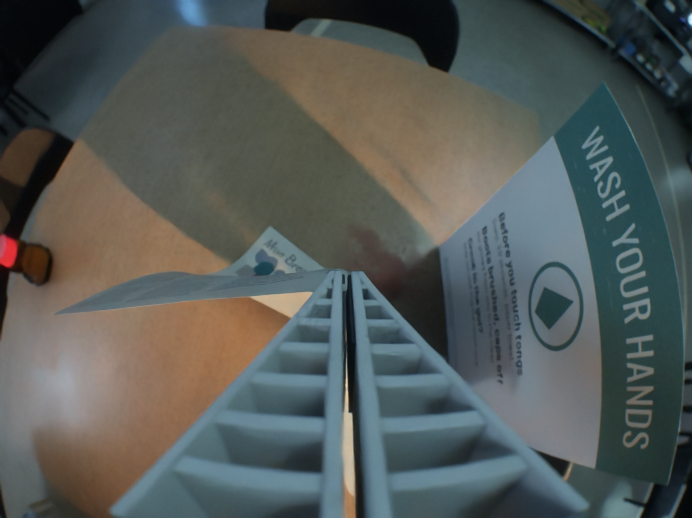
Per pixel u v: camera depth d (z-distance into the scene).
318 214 0.394
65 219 0.362
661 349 0.088
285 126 0.427
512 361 0.226
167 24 1.499
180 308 0.349
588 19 1.757
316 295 0.089
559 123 1.486
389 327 0.075
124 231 0.367
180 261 0.364
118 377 0.316
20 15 0.885
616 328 0.121
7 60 1.076
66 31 1.554
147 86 0.439
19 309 0.313
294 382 0.054
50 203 0.366
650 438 0.080
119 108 0.424
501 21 1.779
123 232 0.366
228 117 0.426
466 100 0.475
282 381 0.054
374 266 0.382
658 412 0.080
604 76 1.819
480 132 0.457
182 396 0.321
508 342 0.234
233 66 0.459
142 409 0.309
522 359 0.212
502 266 0.248
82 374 0.308
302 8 0.624
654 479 0.065
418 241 0.396
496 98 0.487
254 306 0.358
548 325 0.184
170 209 0.381
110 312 0.337
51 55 1.446
